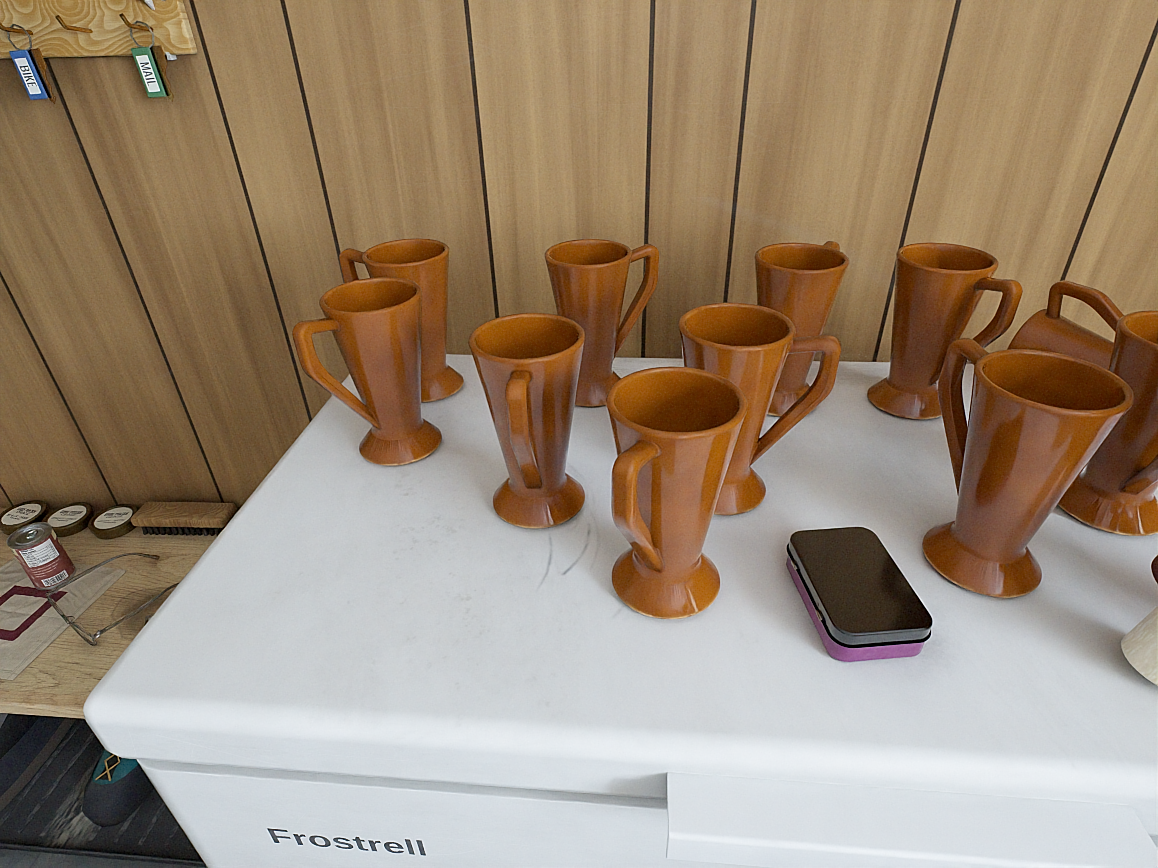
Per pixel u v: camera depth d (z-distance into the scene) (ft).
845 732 1.202
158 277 3.053
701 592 1.438
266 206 2.830
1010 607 1.436
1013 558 1.451
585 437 2.036
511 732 1.226
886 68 2.362
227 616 1.467
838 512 1.712
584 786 1.263
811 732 1.203
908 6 2.260
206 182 2.797
